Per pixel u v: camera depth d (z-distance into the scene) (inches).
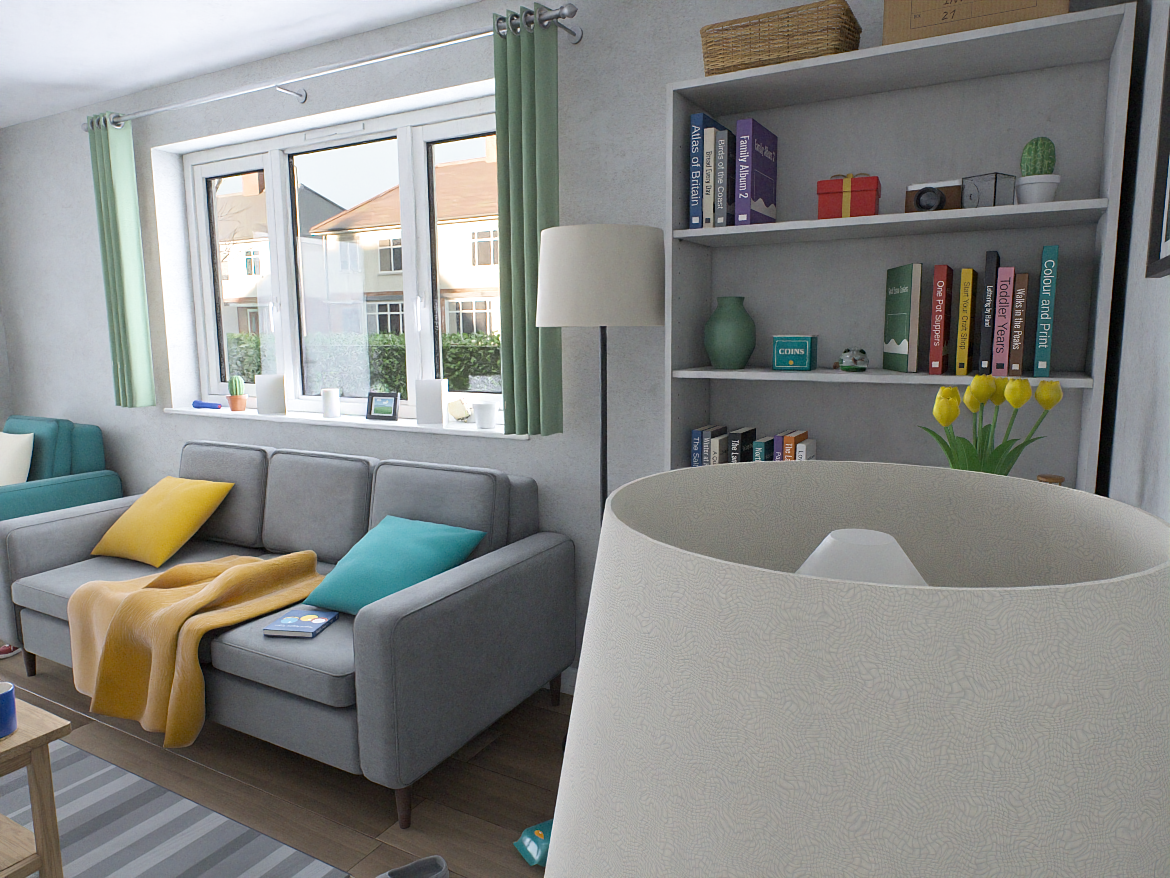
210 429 139.23
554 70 92.68
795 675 8.35
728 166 76.56
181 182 142.73
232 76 124.89
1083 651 7.97
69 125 148.65
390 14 104.45
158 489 119.22
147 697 89.79
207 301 145.09
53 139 151.88
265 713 84.01
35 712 67.85
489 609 84.65
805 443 76.69
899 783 7.95
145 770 89.16
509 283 97.77
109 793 84.44
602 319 78.77
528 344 96.09
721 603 8.86
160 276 140.73
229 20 106.01
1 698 62.91
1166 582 8.58
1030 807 7.84
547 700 105.17
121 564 112.42
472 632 82.39
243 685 85.47
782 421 86.28
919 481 14.99
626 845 9.73
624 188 93.88
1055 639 7.92
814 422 84.56
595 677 10.86
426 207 117.34
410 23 106.35
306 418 125.24
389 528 96.26
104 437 156.38
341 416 127.45
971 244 75.00
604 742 10.36
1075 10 70.07
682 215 79.78
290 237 132.56
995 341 66.38
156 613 89.19
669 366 79.68
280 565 99.12
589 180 96.04
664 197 91.52
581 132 95.75
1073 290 71.41
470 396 117.51
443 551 91.01
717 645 8.87
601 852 10.15
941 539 15.04
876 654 8.04
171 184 141.10
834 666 8.18
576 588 104.72
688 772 9.04
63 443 146.20
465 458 111.29
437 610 77.53
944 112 74.70
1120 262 66.06
